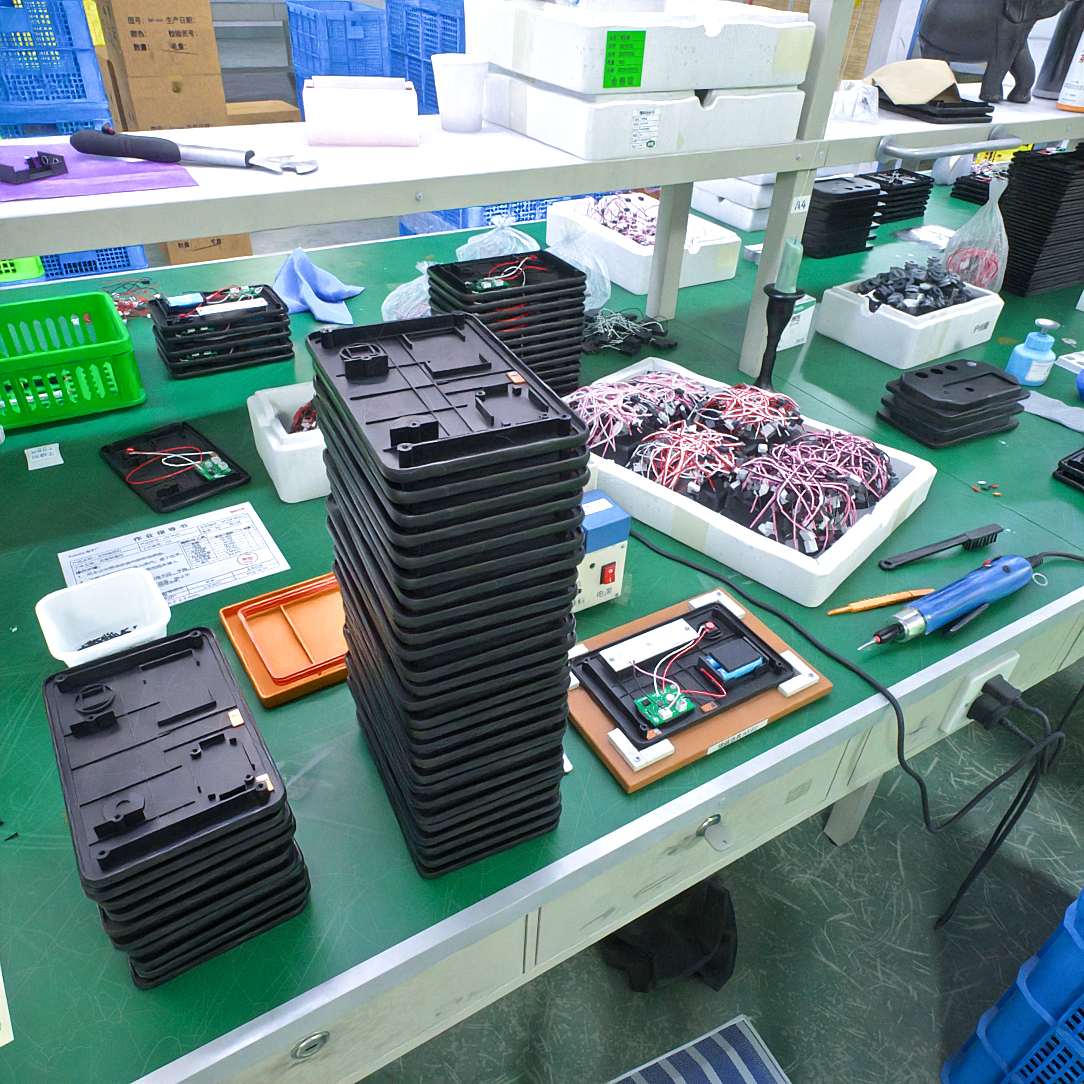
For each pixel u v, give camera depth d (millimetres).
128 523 964
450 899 615
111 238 765
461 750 559
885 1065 1231
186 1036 533
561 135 1012
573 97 974
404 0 2968
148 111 3368
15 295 1488
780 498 913
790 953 1360
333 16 5451
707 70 1003
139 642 749
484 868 636
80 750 550
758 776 724
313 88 980
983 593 886
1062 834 1567
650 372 1210
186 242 3697
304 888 596
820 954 1361
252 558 922
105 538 940
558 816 655
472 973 650
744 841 803
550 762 608
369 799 681
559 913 674
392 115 982
